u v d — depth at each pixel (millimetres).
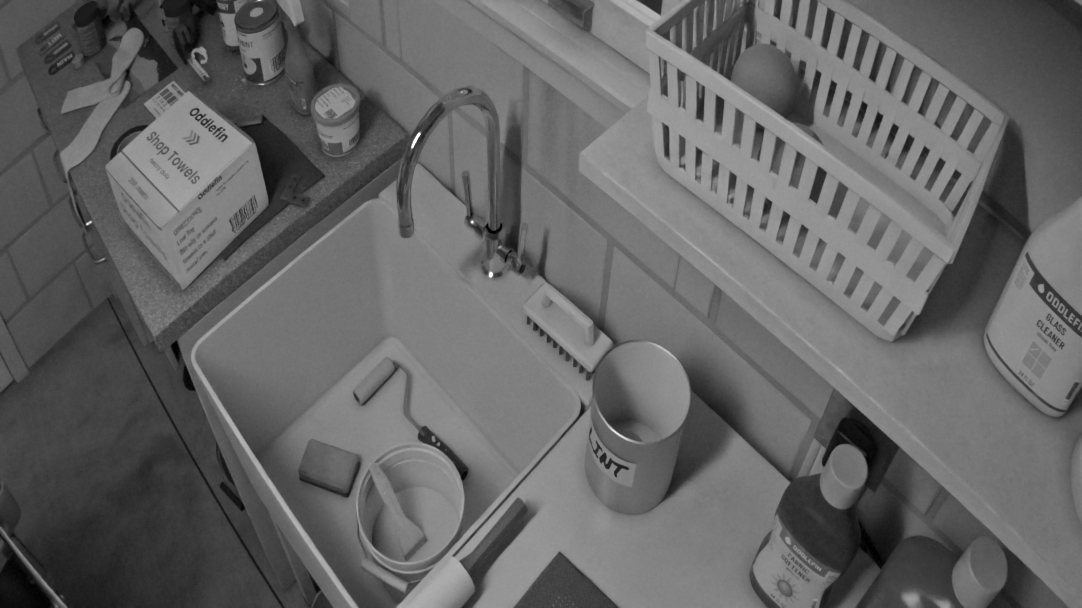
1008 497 545
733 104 614
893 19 724
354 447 1566
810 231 627
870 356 619
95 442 2145
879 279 593
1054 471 558
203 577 1947
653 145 750
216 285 1325
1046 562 513
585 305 1386
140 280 1320
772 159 620
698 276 1129
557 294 1293
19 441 2114
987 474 557
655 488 1040
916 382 606
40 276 2177
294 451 1552
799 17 743
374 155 1521
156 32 1771
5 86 1803
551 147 1256
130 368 2307
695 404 1180
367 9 1490
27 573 1106
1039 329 558
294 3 1431
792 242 649
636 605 1000
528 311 1323
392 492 1336
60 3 1851
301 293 1457
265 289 1379
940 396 599
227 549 2000
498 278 1407
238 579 1955
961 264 685
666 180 723
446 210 1501
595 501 1084
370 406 1623
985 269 683
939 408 592
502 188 1417
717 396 1219
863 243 589
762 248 681
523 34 1128
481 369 1484
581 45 1103
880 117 790
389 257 1583
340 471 1499
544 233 1381
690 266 1132
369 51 1561
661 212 700
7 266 2048
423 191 1527
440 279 1459
